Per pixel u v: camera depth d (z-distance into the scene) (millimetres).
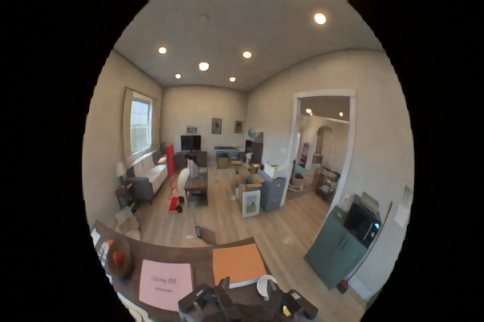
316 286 666
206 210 1985
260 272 333
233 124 4451
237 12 544
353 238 484
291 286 791
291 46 1086
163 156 2828
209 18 571
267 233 1689
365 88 380
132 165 1179
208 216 1849
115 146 600
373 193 458
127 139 985
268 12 505
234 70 2397
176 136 3504
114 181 580
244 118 4572
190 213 1778
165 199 1857
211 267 382
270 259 1218
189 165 2197
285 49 1226
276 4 337
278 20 610
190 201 1933
